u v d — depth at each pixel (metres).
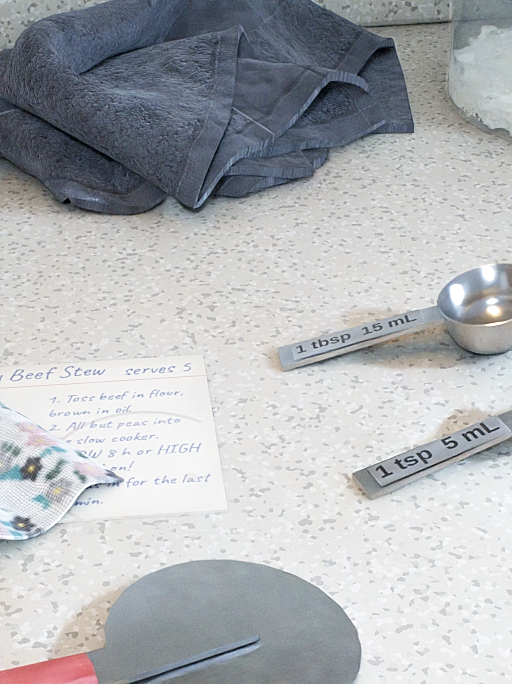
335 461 0.581
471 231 0.724
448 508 0.555
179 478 0.575
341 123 0.798
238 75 0.792
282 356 0.638
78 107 0.743
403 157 0.792
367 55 0.856
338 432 0.597
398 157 0.792
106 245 0.729
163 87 0.777
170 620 0.503
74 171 0.761
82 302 0.686
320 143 0.785
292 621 0.505
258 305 0.677
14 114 0.783
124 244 0.729
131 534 0.551
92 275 0.706
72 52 0.773
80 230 0.742
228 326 0.664
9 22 0.924
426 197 0.754
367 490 0.562
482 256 0.704
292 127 0.782
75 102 0.743
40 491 0.567
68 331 0.667
